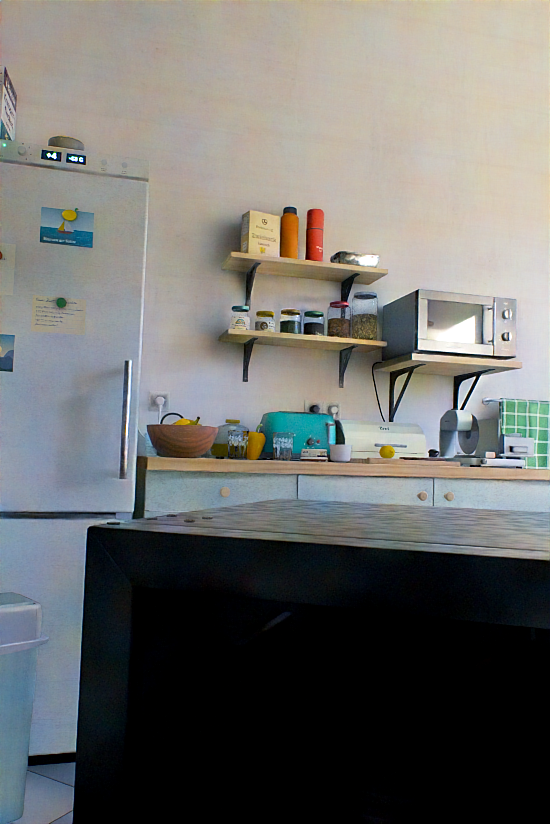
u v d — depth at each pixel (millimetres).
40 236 2003
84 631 501
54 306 2003
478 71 3253
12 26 2704
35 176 2009
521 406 3127
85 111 2760
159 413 2736
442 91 3196
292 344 2866
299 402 2929
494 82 3273
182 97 2868
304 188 2989
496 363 2768
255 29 2970
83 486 1996
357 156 3064
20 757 1706
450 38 3223
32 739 1923
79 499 1991
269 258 2719
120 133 2792
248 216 2763
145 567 489
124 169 2084
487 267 3207
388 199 3092
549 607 402
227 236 2886
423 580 426
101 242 2048
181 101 2866
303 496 2310
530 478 2516
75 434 1998
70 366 2005
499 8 3304
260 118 2954
